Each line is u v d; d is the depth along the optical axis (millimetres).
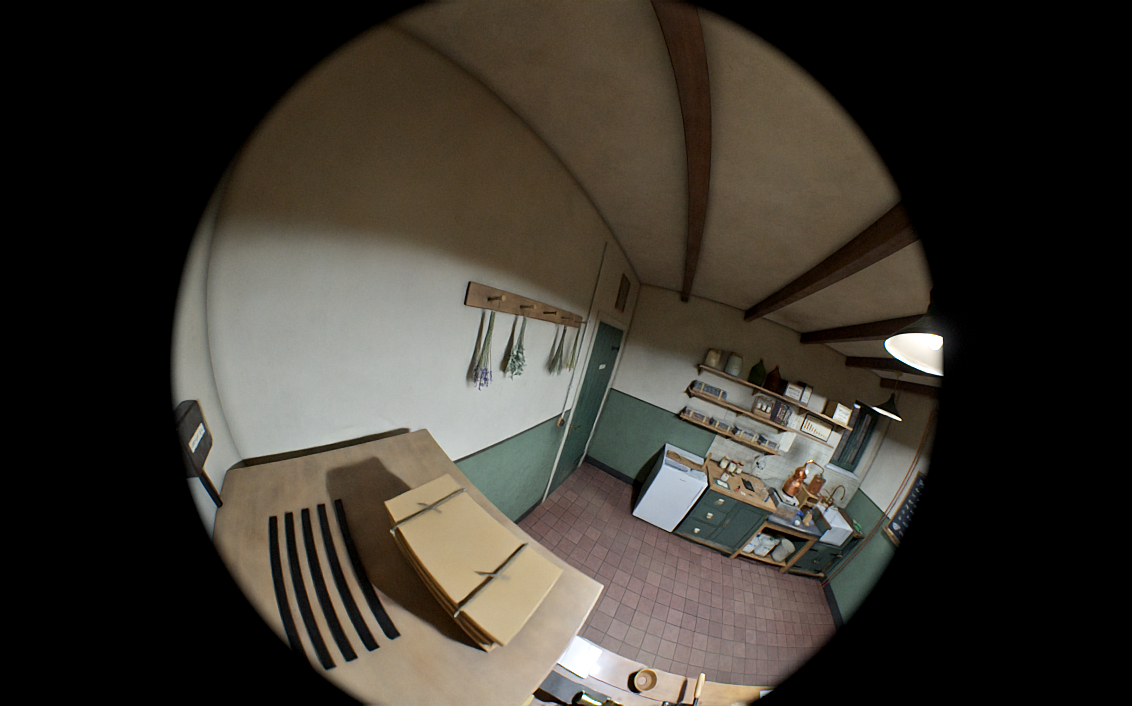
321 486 189
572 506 1998
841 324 618
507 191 544
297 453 238
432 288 493
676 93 188
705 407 1980
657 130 352
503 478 1144
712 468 1725
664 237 1080
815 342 1019
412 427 563
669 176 553
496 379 845
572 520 1801
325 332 283
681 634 566
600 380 2125
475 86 234
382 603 94
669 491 1713
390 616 84
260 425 149
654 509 1795
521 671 72
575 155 594
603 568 1273
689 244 881
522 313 820
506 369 803
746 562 1091
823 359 1086
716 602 760
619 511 2012
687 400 2101
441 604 123
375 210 279
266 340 157
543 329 1007
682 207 717
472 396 759
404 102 155
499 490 1149
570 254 972
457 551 148
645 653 479
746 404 1696
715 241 856
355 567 114
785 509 990
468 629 100
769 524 1026
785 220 396
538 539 1499
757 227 551
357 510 200
